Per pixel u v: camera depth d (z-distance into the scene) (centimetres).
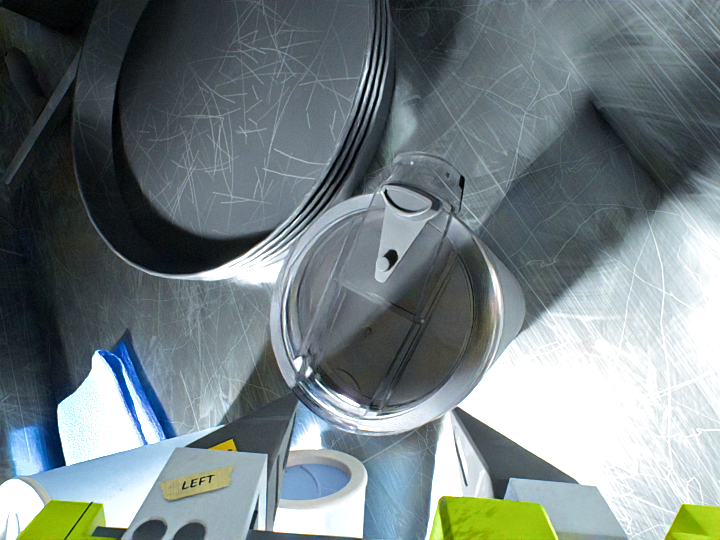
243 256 31.9
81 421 48.4
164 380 44.7
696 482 23.6
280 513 25.9
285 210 35.0
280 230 30.6
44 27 61.2
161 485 9.1
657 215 25.2
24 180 61.3
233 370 40.3
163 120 43.0
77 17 56.3
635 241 25.7
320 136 33.8
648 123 20.8
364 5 32.6
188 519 8.5
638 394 25.1
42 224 58.2
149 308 46.6
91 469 27.5
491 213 29.8
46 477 25.7
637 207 25.7
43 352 55.7
